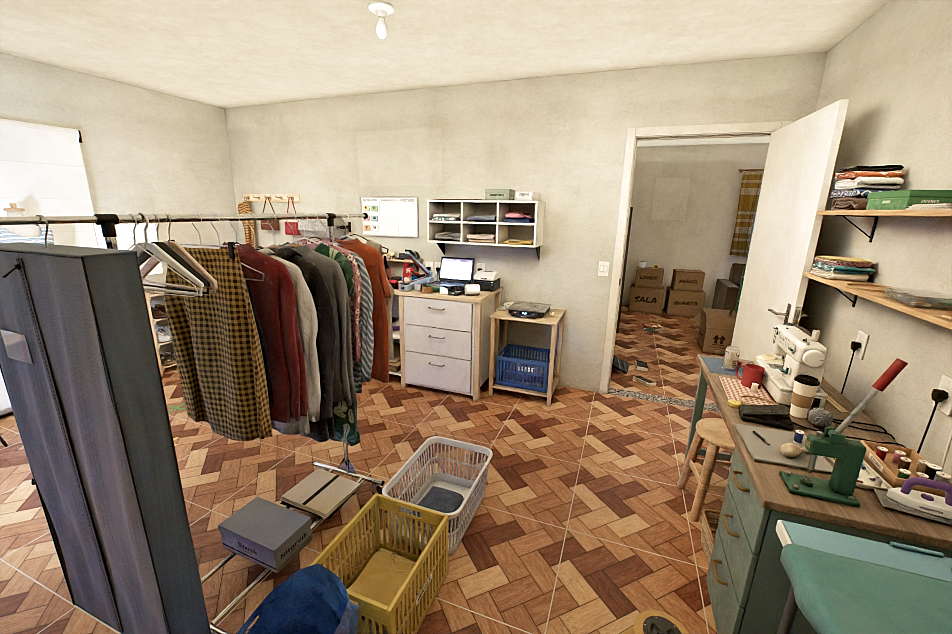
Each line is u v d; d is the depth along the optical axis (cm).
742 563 130.8
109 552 113.8
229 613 157.6
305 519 177.1
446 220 342.0
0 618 152.6
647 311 648.2
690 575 178.3
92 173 335.2
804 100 263.6
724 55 264.6
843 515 110.9
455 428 296.2
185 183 407.2
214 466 247.2
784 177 245.4
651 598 167.3
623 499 225.6
